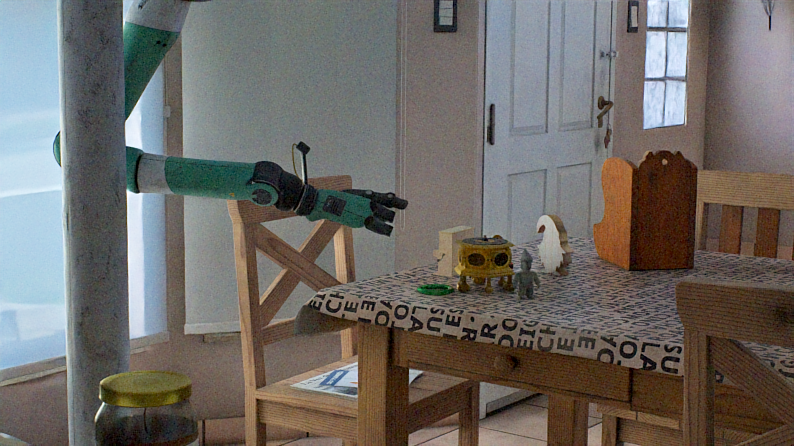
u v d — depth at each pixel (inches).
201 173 105.29
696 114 227.63
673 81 220.43
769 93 223.28
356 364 137.42
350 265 141.89
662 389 95.84
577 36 193.51
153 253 160.73
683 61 222.69
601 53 199.14
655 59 214.55
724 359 84.01
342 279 141.77
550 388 101.36
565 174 194.42
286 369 171.57
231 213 127.49
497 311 102.27
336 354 173.36
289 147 166.06
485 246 108.56
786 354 89.63
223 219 164.76
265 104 164.40
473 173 175.75
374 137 169.25
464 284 109.63
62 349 151.08
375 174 169.95
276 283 132.23
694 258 127.00
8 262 144.16
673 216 120.24
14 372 145.87
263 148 165.07
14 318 145.45
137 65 104.27
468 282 114.06
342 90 167.14
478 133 175.43
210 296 165.57
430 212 174.66
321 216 106.64
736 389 92.50
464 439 135.97
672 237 120.51
